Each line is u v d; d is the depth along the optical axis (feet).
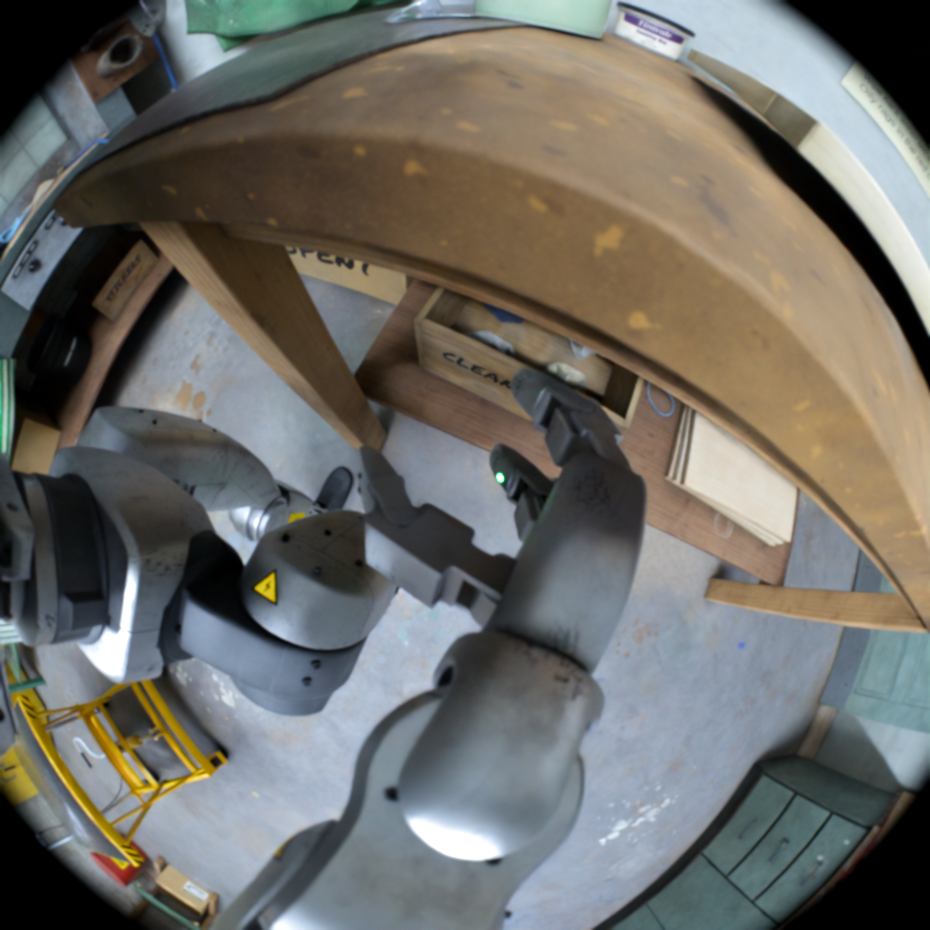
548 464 1.998
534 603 0.287
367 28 0.224
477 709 0.200
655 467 2.039
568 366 2.045
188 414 2.864
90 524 0.300
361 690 2.500
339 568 0.606
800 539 3.003
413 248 0.220
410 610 2.675
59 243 0.908
